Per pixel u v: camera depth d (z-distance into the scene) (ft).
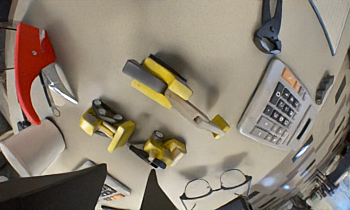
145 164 0.623
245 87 0.468
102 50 0.404
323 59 0.381
